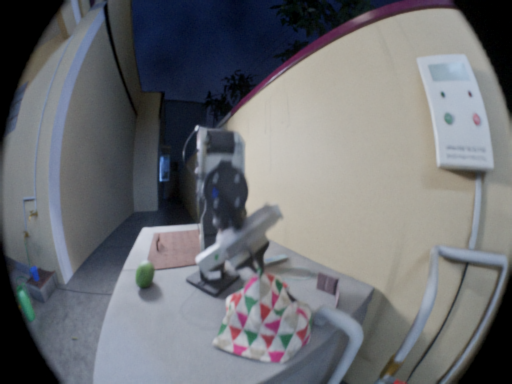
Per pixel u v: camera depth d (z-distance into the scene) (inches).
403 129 13.37
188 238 35.59
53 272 19.52
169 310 13.34
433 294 4.66
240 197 8.44
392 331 12.65
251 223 8.74
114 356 5.31
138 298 13.61
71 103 28.88
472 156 4.63
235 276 20.82
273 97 35.83
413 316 10.60
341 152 21.96
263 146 40.47
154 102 178.51
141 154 177.78
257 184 43.59
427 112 10.03
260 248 12.02
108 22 28.92
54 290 16.62
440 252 8.71
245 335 10.93
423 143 11.29
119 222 113.40
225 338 10.86
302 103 28.03
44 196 19.90
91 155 59.17
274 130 36.20
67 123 29.71
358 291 16.28
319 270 22.93
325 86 22.97
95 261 48.79
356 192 20.14
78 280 30.89
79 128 41.18
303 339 9.70
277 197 36.19
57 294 16.64
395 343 11.53
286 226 33.72
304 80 26.86
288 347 9.34
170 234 37.16
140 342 8.13
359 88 17.77
